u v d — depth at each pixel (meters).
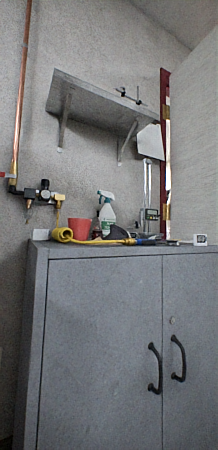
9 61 0.805
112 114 0.869
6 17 0.814
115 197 1.012
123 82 1.106
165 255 0.557
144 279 0.511
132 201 1.066
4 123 0.775
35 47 0.866
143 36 1.221
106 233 0.848
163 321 0.531
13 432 0.672
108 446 0.422
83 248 0.433
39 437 0.358
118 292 0.468
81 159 0.932
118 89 0.890
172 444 0.511
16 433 0.531
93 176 0.957
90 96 0.758
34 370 0.363
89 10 1.030
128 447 0.446
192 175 1.032
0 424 0.686
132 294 0.488
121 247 0.485
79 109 0.841
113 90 1.065
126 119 0.904
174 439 0.516
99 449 0.412
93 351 0.424
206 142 0.964
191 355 0.574
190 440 0.544
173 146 1.189
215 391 0.615
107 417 0.427
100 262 0.451
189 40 1.404
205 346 0.609
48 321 0.383
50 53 0.899
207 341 0.616
